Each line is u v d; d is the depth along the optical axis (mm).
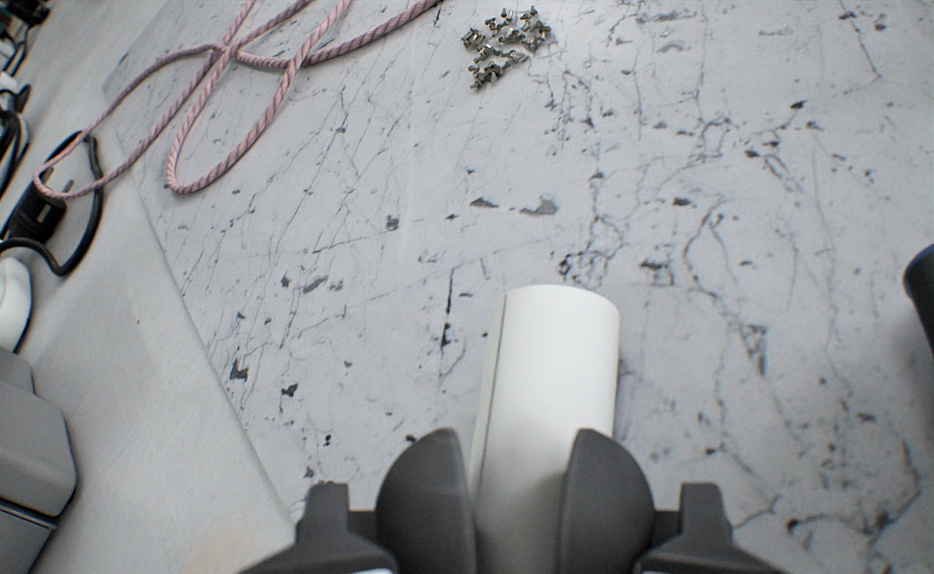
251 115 332
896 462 109
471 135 223
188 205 330
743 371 137
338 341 216
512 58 229
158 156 390
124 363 302
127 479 259
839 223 137
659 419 144
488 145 216
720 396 138
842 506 112
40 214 456
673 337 150
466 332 187
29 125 785
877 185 134
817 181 144
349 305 221
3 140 699
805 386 127
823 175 144
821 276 135
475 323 187
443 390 183
